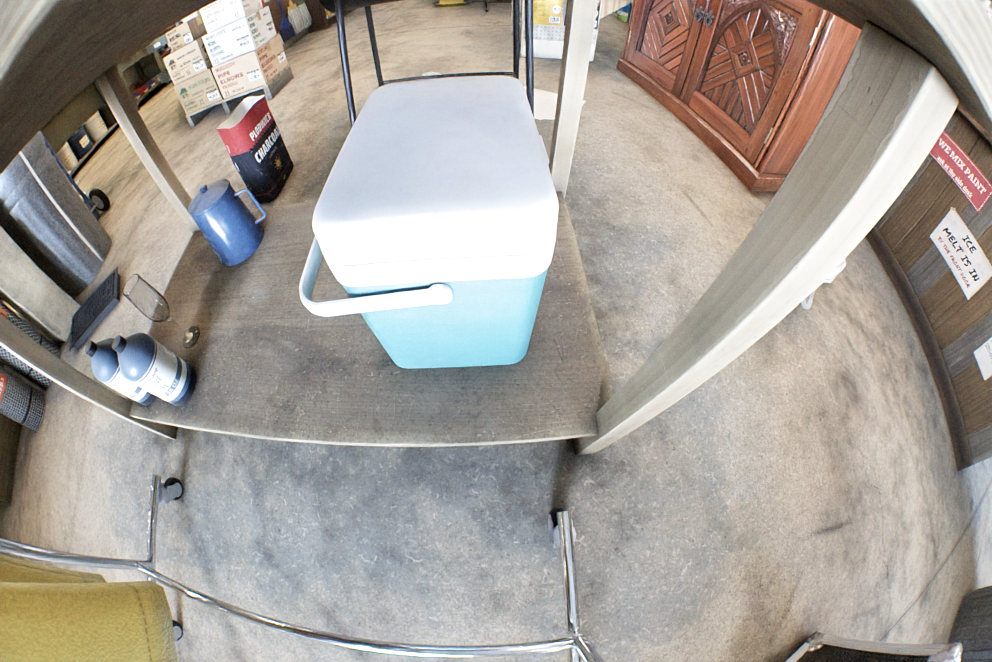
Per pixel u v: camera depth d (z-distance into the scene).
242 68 1.465
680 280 0.915
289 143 1.341
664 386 0.316
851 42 0.530
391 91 0.454
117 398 0.463
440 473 0.656
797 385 0.734
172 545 0.492
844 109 0.089
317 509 0.601
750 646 0.397
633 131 1.358
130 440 0.614
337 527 0.585
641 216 1.050
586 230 1.007
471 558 0.567
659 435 0.691
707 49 1.106
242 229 0.681
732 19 0.894
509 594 0.528
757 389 0.736
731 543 0.546
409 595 0.521
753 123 1.061
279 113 1.557
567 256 0.717
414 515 0.609
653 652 0.437
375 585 0.527
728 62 1.045
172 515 0.534
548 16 1.566
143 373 0.411
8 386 0.389
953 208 0.521
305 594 0.498
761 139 1.034
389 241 0.311
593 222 1.027
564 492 0.636
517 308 0.427
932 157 0.574
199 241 0.768
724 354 0.247
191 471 0.605
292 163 1.203
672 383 0.301
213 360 0.580
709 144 1.330
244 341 0.605
